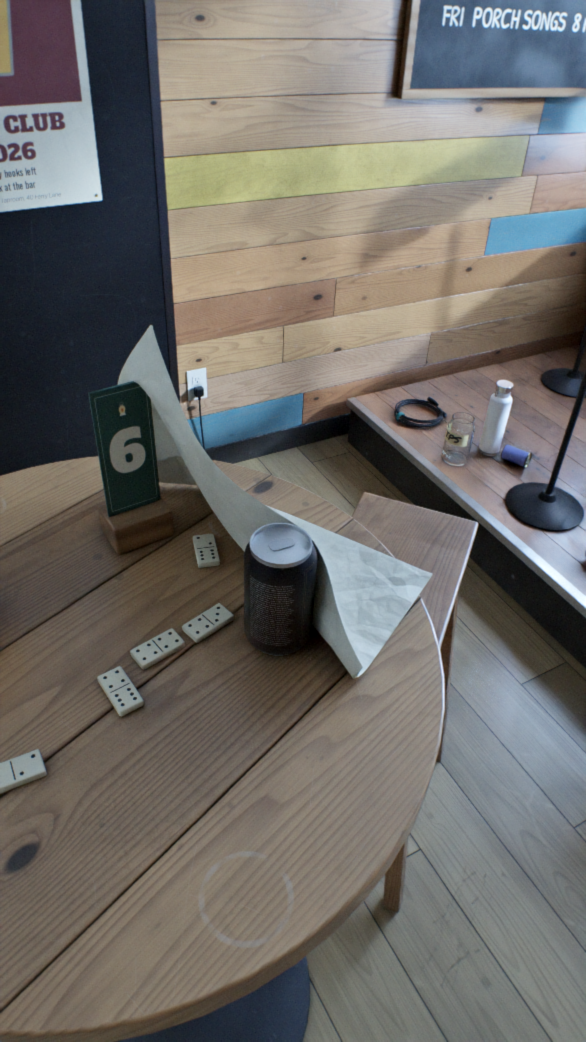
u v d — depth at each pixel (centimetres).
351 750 59.3
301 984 135.1
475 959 140.8
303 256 235.9
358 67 206.1
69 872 50.4
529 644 208.4
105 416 68.8
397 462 261.3
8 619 69.2
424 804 167.5
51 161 147.5
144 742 59.2
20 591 72.3
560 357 316.2
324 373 270.4
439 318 281.8
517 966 139.8
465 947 142.5
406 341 280.7
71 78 140.0
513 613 218.1
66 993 44.2
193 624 68.6
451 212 253.8
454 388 288.6
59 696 62.4
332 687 65.0
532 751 179.8
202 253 218.3
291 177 217.2
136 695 61.9
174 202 204.7
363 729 61.0
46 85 138.6
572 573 203.7
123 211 161.2
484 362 310.0
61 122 143.9
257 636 64.9
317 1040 128.7
